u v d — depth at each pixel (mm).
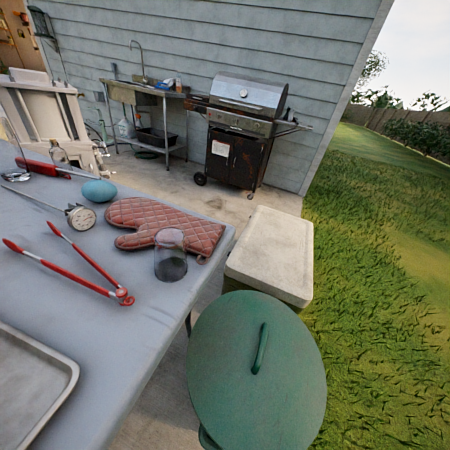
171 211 467
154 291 319
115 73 2555
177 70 2141
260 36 1851
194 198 2024
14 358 221
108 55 2493
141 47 2293
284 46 1823
